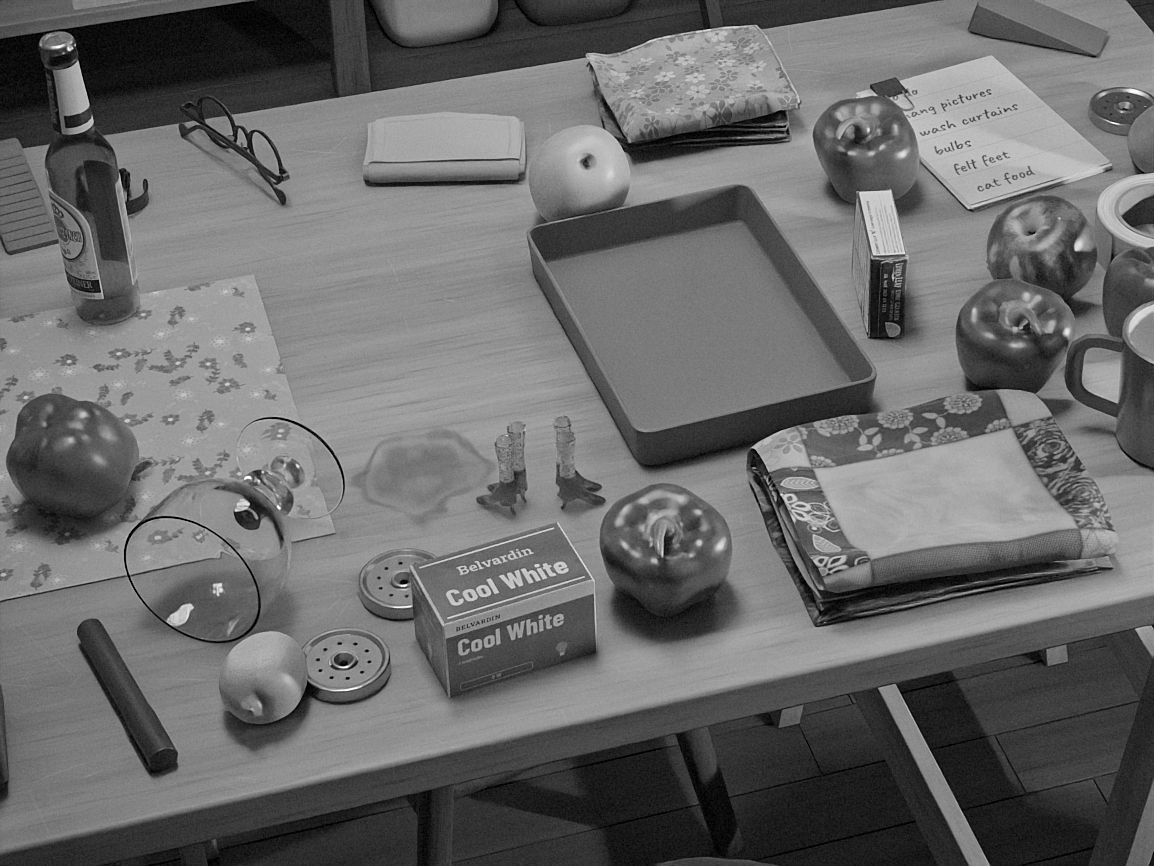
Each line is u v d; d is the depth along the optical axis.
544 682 1.751
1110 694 2.805
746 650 1.777
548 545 1.760
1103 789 2.701
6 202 2.128
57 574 1.821
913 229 2.148
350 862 2.613
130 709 1.703
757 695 1.762
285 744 1.705
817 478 1.854
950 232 2.145
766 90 2.248
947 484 1.854
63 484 1.819
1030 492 1.850
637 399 1.971
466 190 2.180
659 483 1.798
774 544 1.854
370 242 2.123
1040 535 1.808
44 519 1.864
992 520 1.826
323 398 1.972
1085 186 2.198
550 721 1.724
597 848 2.631
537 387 1.986
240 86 3.676
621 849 2.631
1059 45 2.353
